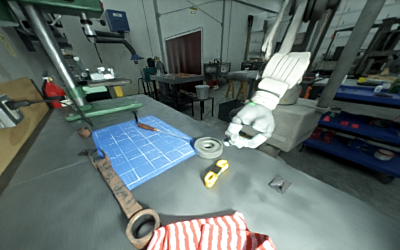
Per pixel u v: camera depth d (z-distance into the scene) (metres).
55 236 0.244
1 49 0.722
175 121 0.685
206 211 0.275
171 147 0.477
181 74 3.137
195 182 0.340
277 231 0.239
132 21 3.871
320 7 0.424
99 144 0.512
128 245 0.228
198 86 2.658
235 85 6.010
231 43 6.366
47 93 0.945
